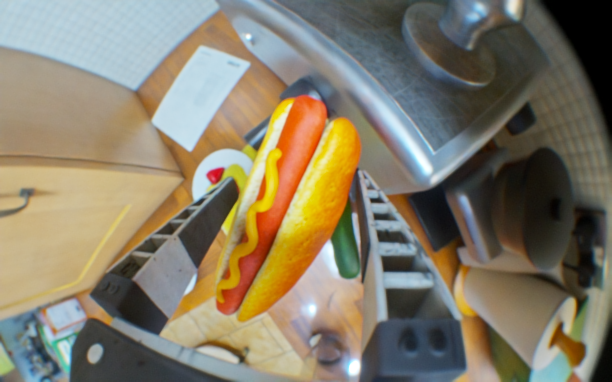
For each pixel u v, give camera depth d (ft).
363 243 0.233
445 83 0.216
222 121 1.388
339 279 1.272
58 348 1.789
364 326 0.184
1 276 0.760
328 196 0.309
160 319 0.249
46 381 5.679
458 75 0.185
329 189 0.302
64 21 0.591
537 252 0.268
